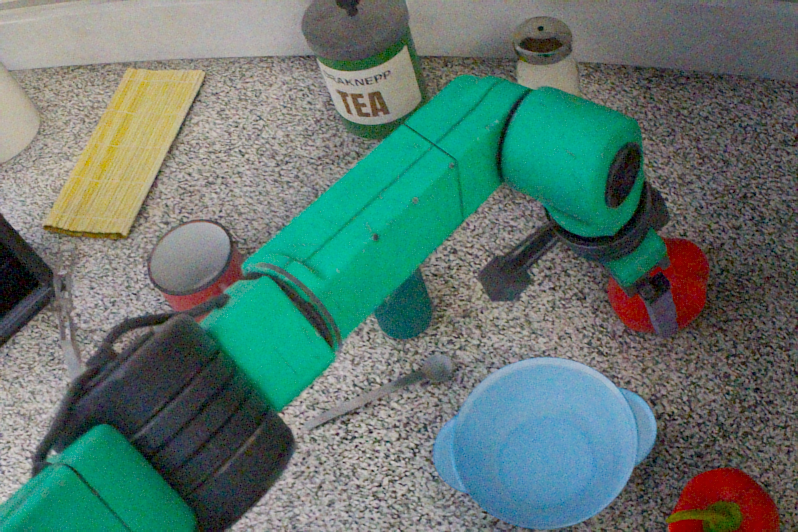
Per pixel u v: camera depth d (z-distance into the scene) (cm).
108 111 106.8
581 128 45.6
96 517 34.3
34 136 111.6
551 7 79.6
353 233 46.8
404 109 86.2
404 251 48.8
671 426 66.2
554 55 70.7
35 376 93.9
